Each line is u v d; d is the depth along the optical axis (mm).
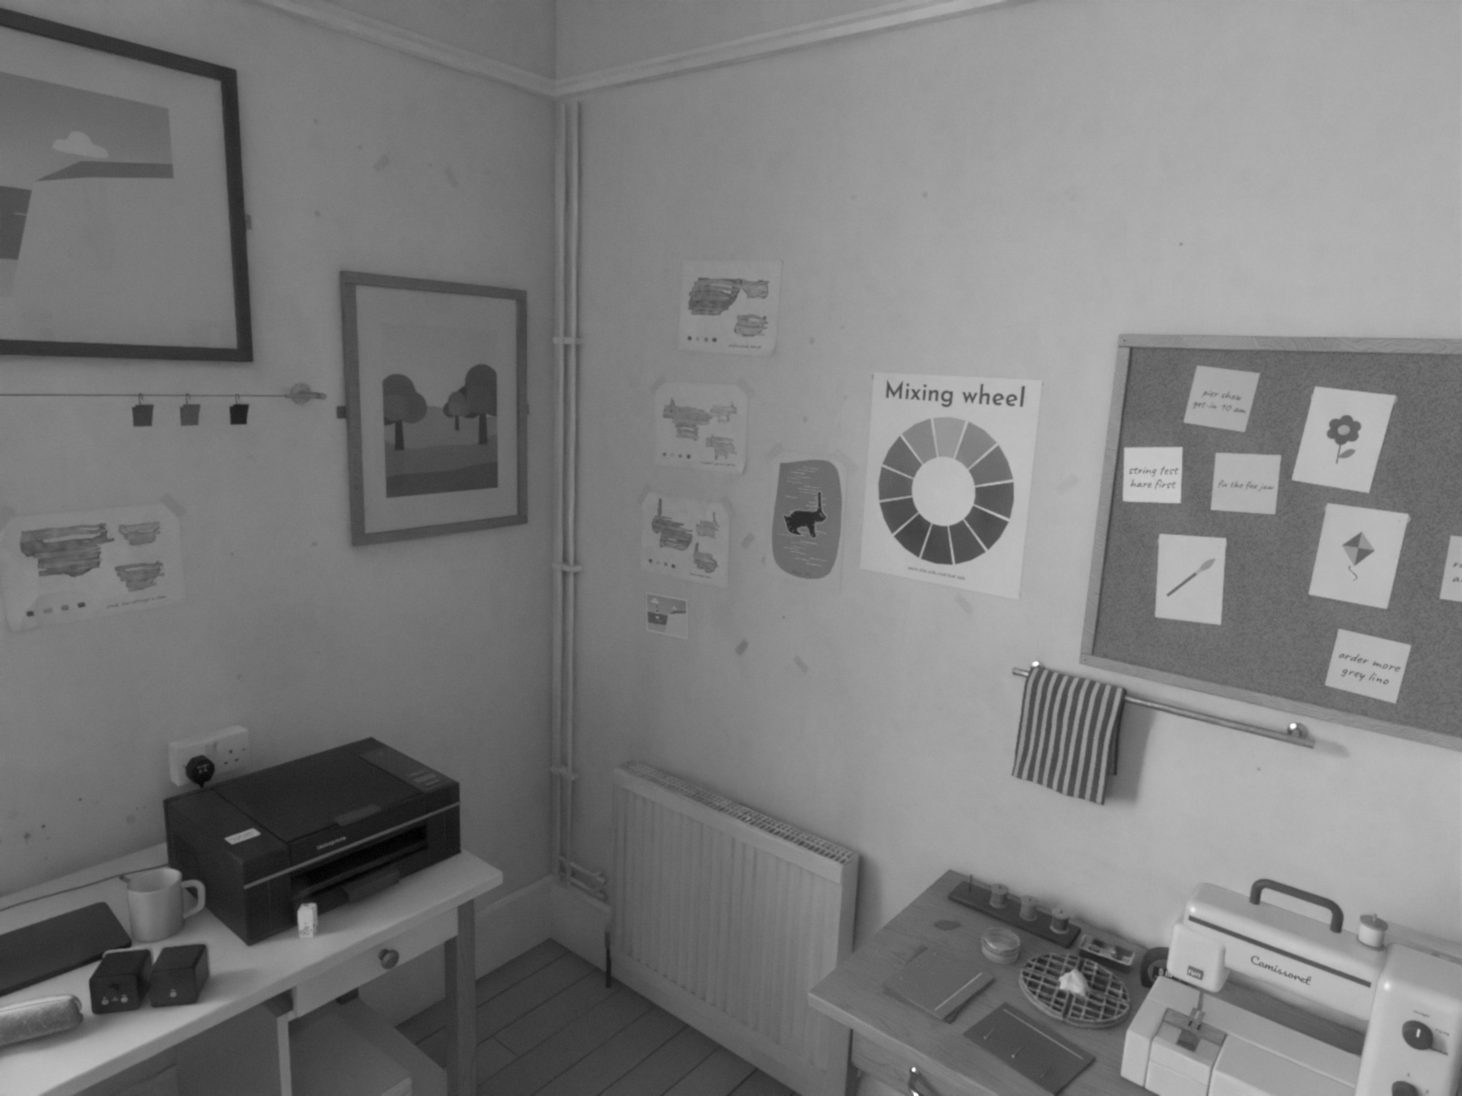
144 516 1815
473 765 2549
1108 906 1761
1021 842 1856
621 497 2449
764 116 2020
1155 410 1587
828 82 1912
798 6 1933
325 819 1719
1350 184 1387
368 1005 2378
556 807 2745
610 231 2352
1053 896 1828
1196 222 1522
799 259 2010
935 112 1776
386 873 1758
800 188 1986
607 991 2630
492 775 2607
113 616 1802
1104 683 1712
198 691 1948
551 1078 2304
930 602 1916
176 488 1854
